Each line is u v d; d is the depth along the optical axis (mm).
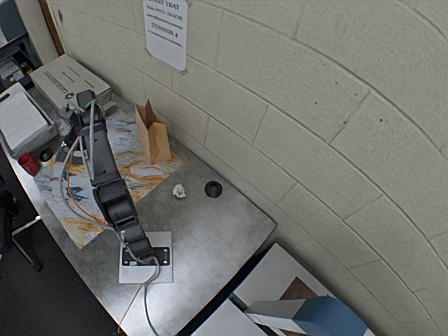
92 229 959
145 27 751
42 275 1611
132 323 785
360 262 674
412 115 306
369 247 603
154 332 763
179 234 945
